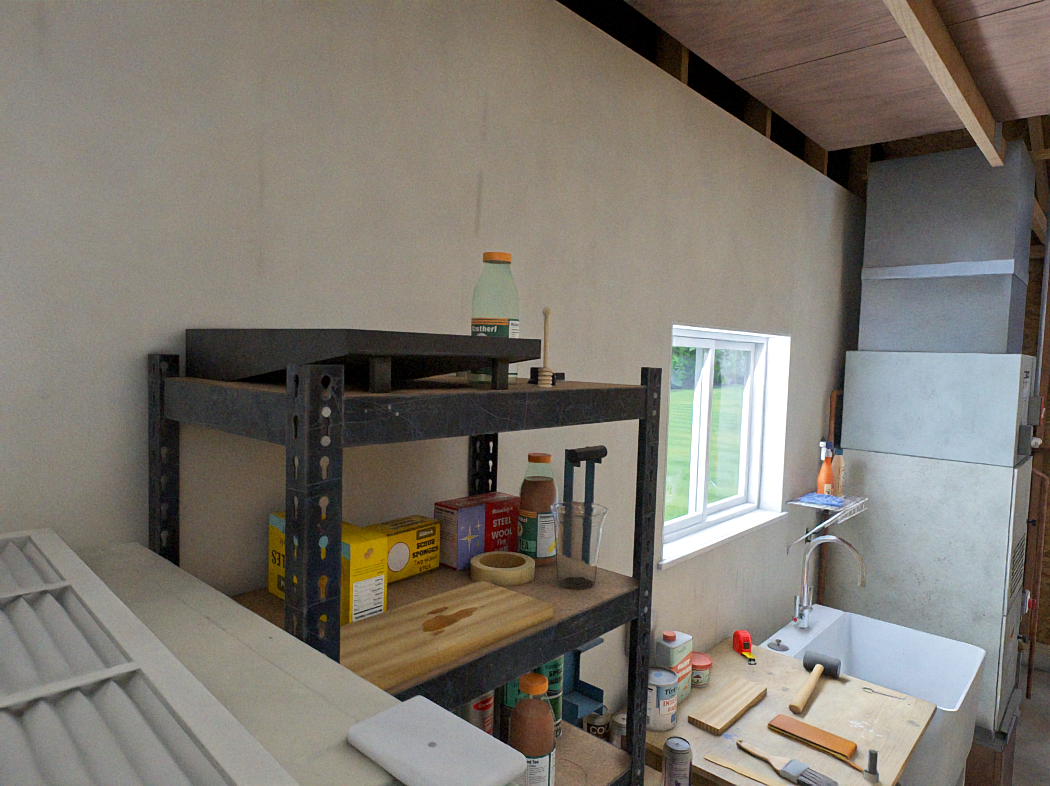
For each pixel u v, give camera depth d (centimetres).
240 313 96.2
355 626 83.2
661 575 191.5
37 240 77.9
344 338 64.7
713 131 197.5
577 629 94.7
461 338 75.4
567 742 114.6
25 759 34.0
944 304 261.8
